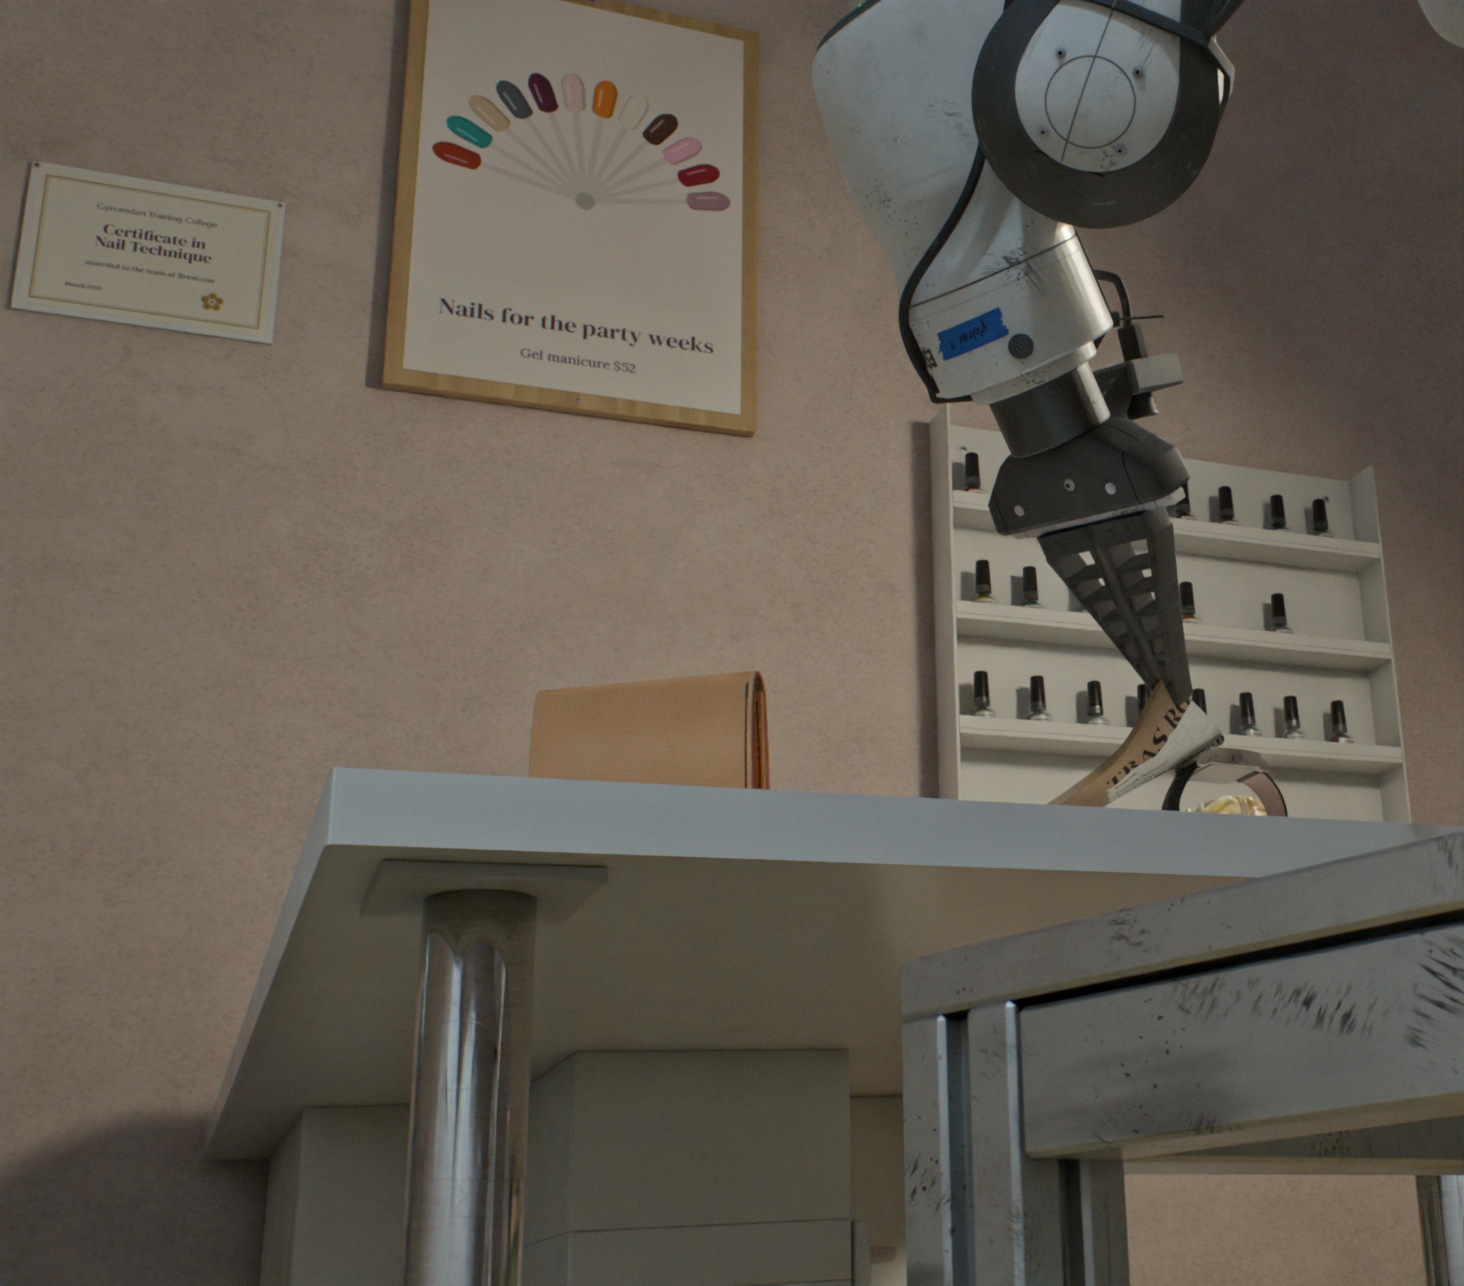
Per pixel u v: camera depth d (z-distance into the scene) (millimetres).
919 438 2243
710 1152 1233
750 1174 1240
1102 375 973
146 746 1776
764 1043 1243
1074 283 902
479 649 1940
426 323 2006
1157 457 911
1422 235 2708
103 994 1697
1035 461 941
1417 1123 606
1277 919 435
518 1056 740
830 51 869
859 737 2090
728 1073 1254
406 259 2020
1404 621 2473
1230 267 2534
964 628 2159
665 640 2029
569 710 889
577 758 878
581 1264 1178
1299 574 2417
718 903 832
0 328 1837
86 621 1788
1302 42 2726
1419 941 413
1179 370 986
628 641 2011
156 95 1975
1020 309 887
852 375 2231
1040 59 775
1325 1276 2129
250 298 1947
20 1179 1626
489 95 2122
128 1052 1691
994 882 831
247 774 1807
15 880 1695
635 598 2029
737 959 959
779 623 2092
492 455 2010
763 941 920
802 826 772
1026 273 887
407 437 1977
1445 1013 406
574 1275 1175
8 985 1668
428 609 1930
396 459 1964
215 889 1763
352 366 1975
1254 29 2693
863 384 2233
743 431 2131
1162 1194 2076
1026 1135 471
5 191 1879
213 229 1953
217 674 1823
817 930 904
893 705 2120
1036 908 890
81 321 1871
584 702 891
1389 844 895
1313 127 2682
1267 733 2319
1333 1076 420
